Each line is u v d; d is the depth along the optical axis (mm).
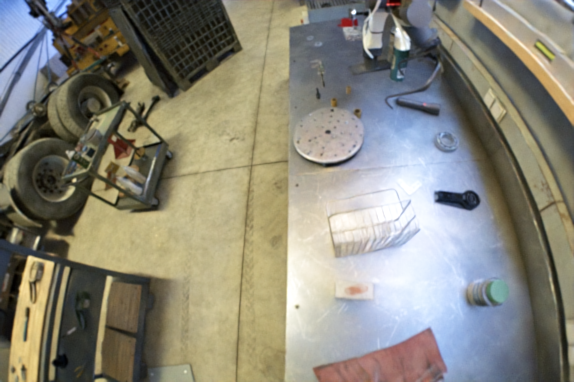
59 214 2070
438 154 647
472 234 520
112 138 2415
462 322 438
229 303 1494
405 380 418
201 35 2518
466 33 561
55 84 6077
